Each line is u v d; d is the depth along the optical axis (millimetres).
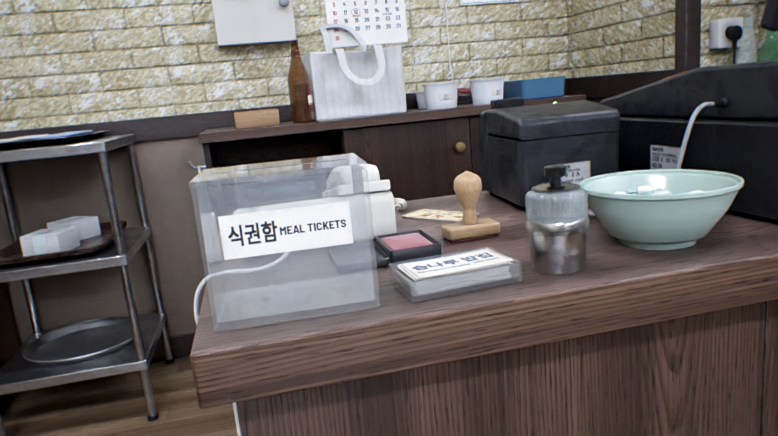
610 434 567
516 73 2448
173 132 2170
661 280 522
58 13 2039
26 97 2068
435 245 625
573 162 799
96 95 2109
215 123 2196
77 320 2234
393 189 2036
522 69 2443
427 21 2321
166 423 1853
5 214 2114
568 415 552
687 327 564
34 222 2140
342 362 469
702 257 553
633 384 562
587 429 560
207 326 495
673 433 584
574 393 549
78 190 2153
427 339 482
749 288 545
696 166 733
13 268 1731
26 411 2015
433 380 514
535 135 783
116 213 1744
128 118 2146
